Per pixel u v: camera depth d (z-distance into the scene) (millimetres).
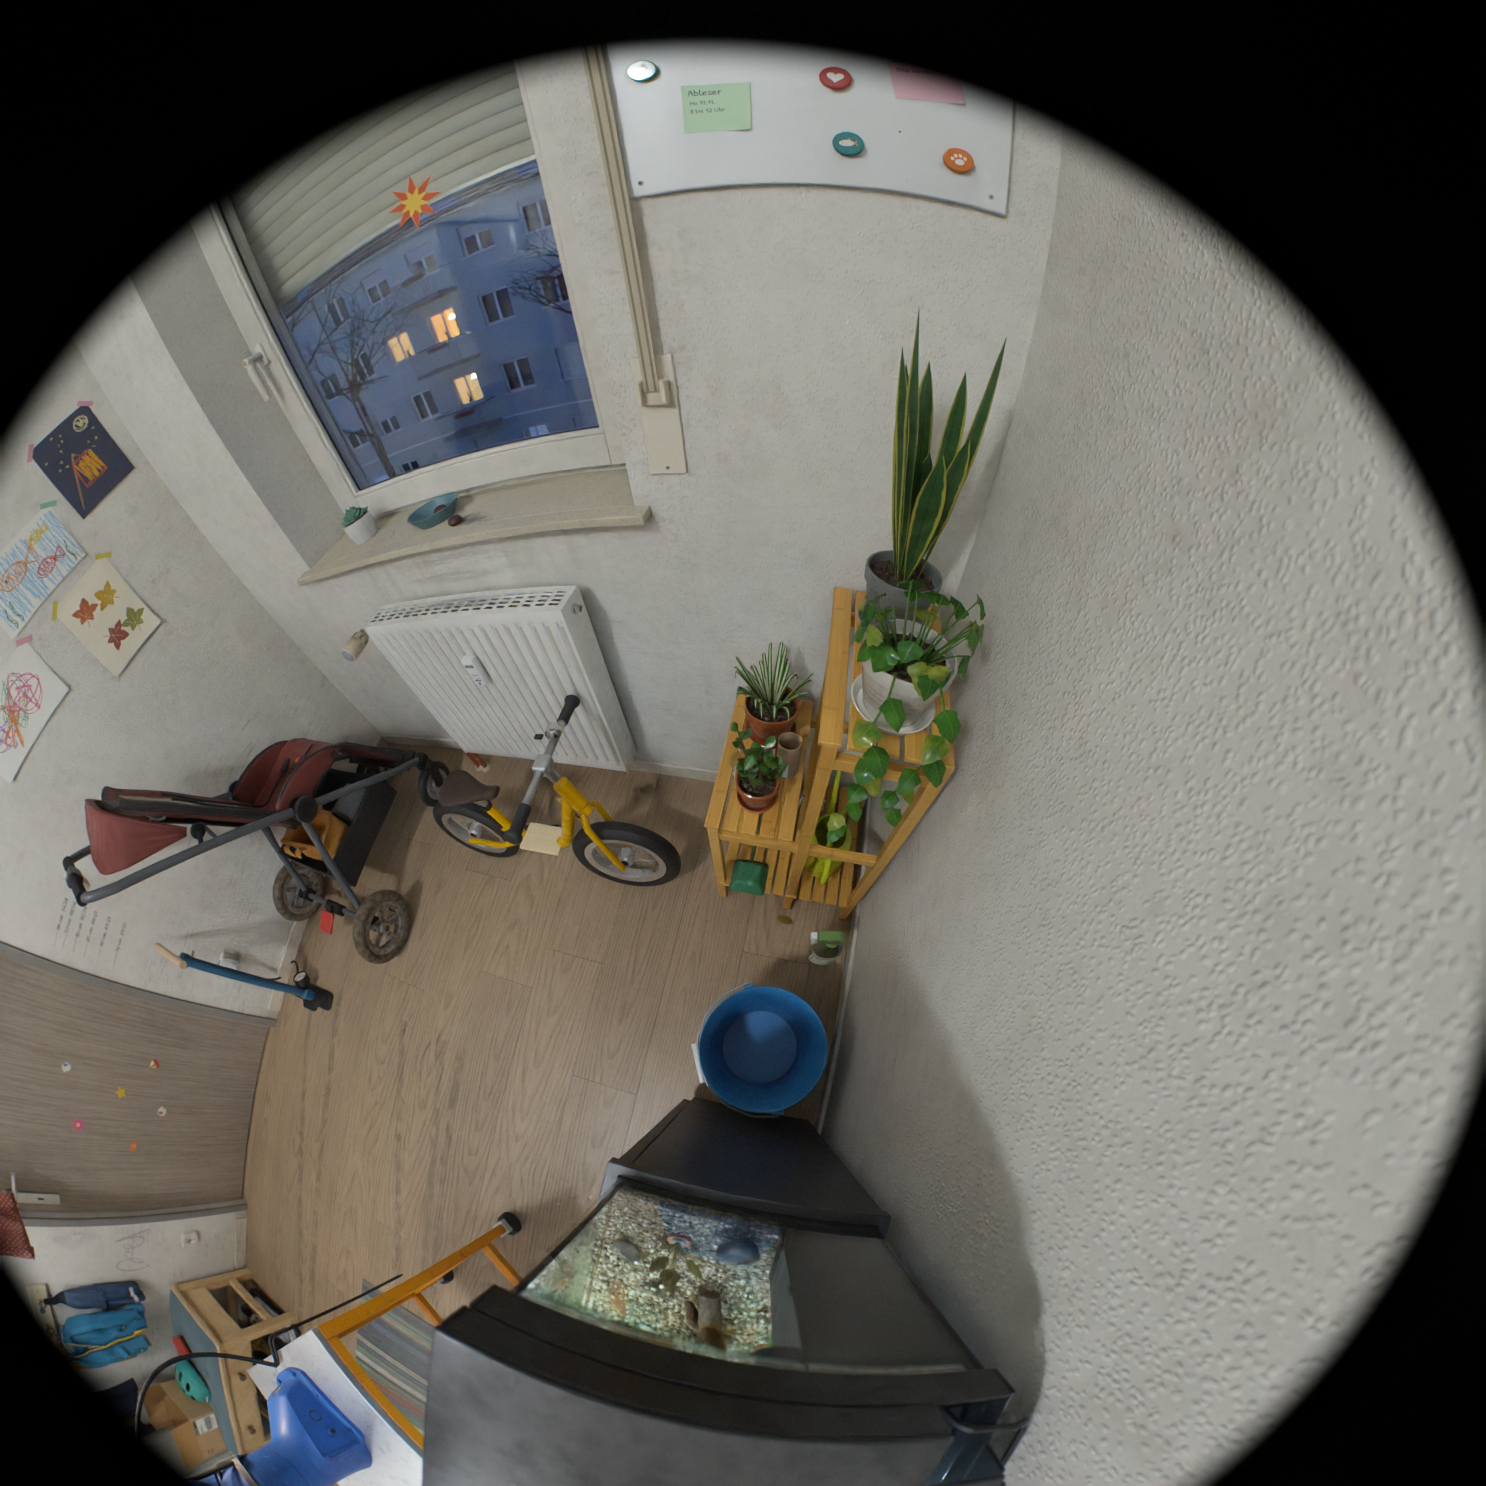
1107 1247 136
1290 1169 55
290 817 897
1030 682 400
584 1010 1236
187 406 281
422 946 1351
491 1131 1108
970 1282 240
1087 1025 240
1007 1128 296
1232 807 140
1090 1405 68
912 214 149
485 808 1154
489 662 977
